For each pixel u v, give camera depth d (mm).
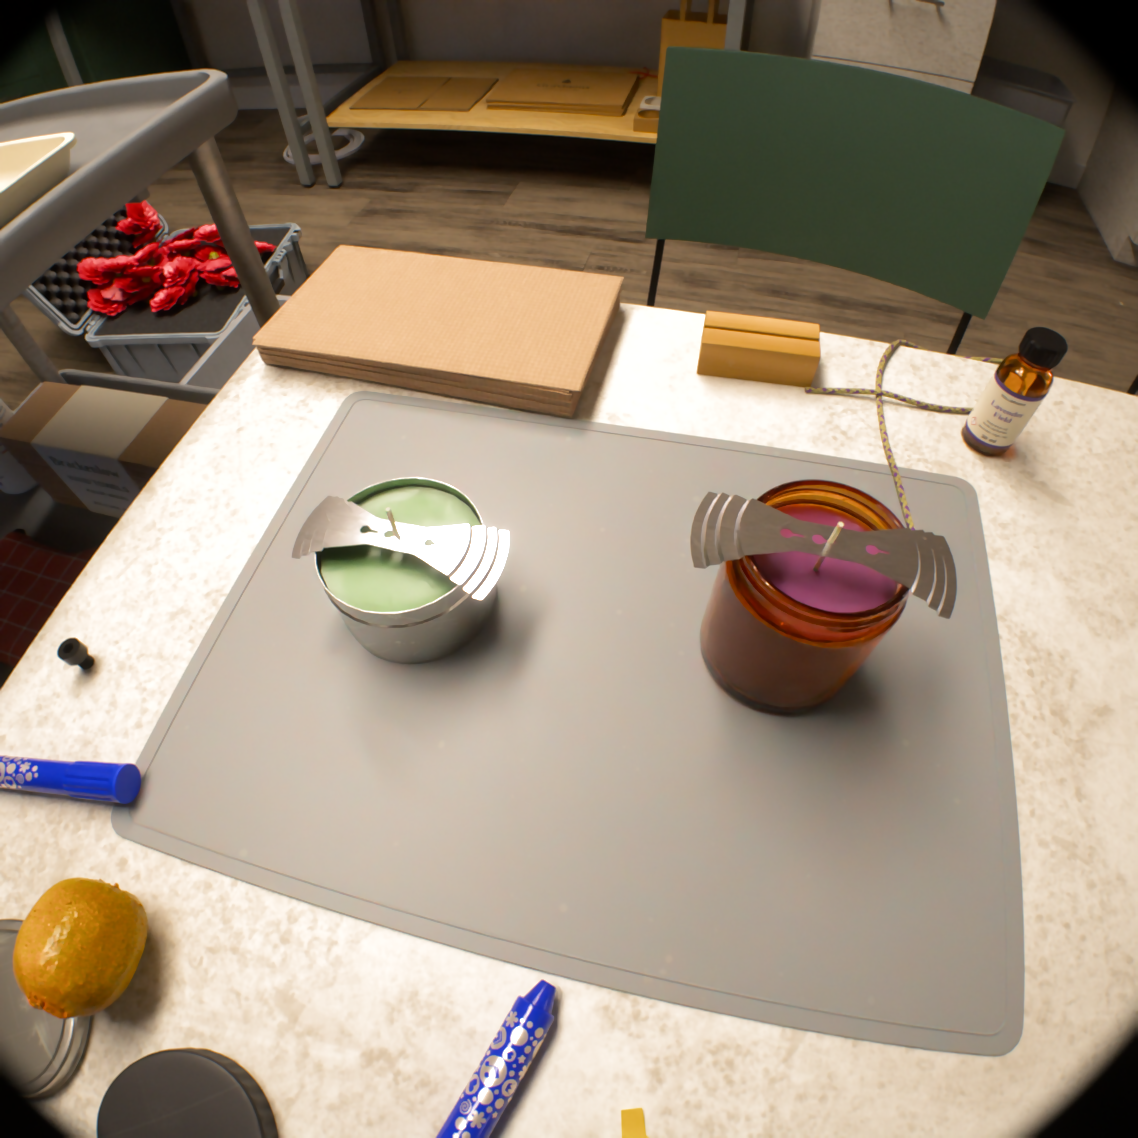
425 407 422
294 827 277
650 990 237
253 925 255
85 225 349
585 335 423
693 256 1820
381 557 303
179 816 280
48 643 335
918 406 409
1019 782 273
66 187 331
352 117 2015
